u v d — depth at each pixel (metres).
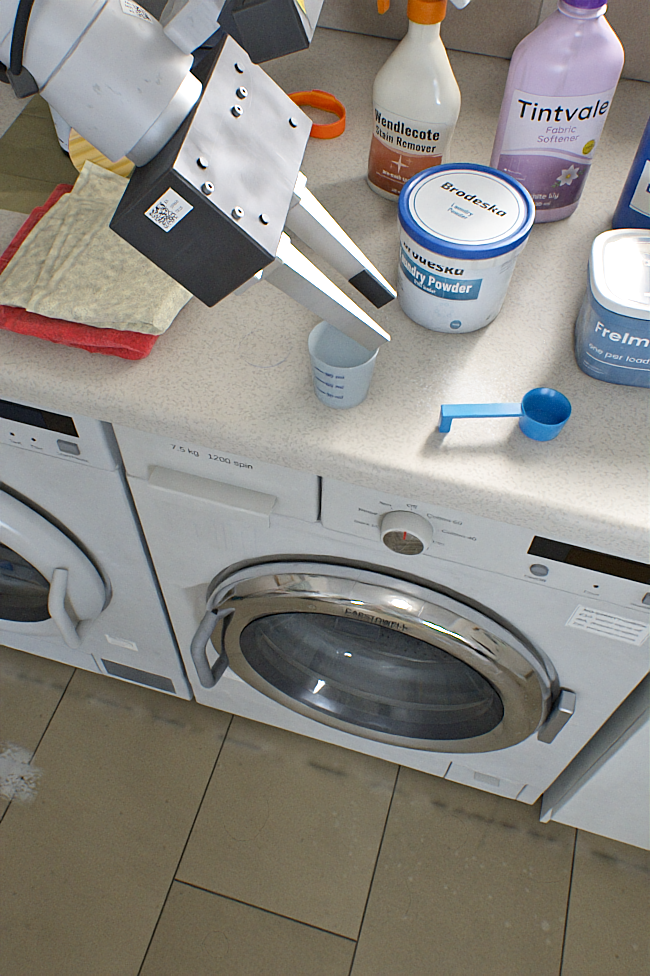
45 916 1.330
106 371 0.765
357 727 1.227
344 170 0.931
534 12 1.002
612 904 1.350
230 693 1.403
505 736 1.075
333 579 0.919
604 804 1.205
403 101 0.807
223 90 0.500
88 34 0.440
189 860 1.377
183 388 0.755
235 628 1.055
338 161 0.940
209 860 1.377
